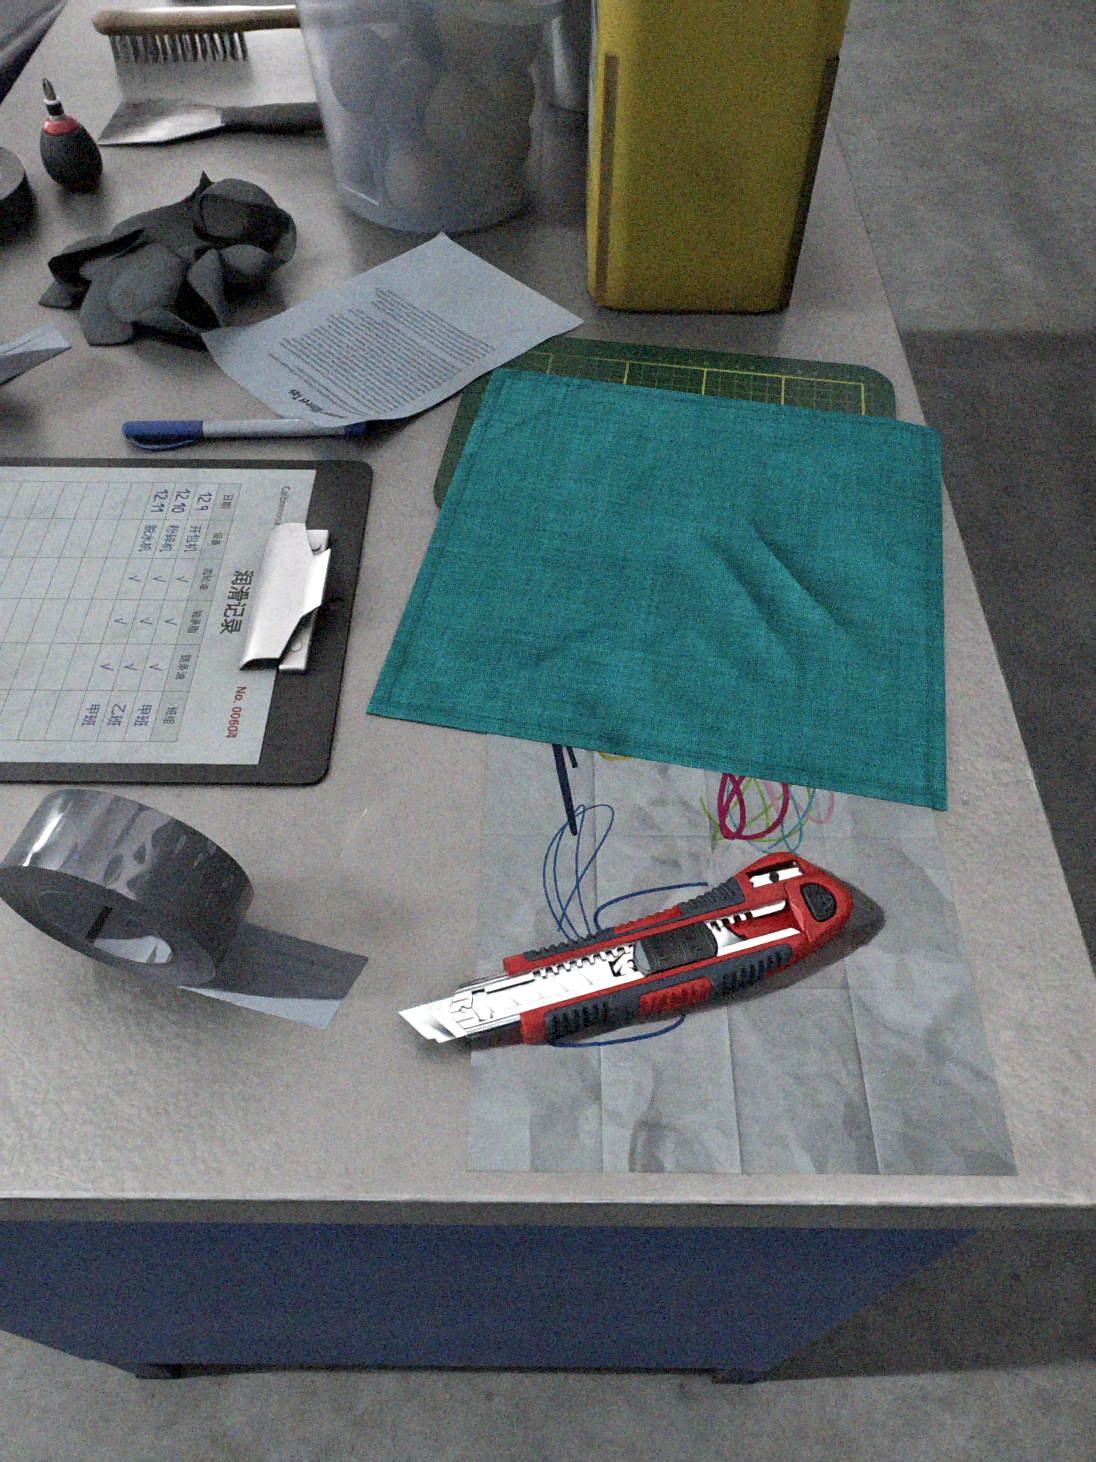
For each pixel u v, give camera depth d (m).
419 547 0.608
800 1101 0.429
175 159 0.860
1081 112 2.719
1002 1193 0.410
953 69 2.855
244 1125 0.422
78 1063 0.436
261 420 0.656
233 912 0.424
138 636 0.564
